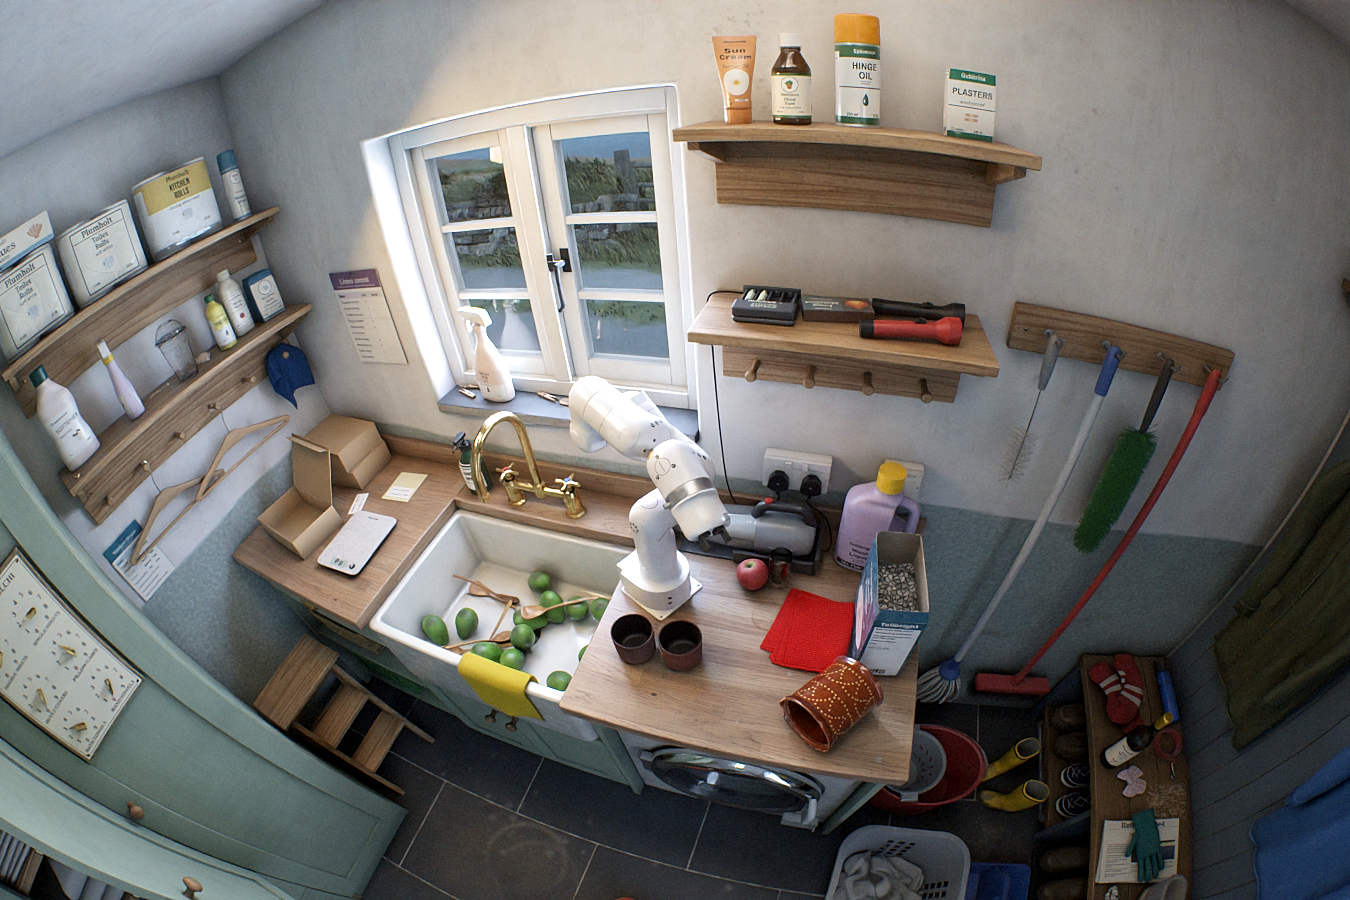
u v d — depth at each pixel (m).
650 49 0.705
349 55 0.799
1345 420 0.545
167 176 0.767
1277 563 0.674
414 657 1.132
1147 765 0.911
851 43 0.541
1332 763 0.275
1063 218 0.669
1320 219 0.395
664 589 1.051
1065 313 0.749
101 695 0.489
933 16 0.544
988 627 1.336
